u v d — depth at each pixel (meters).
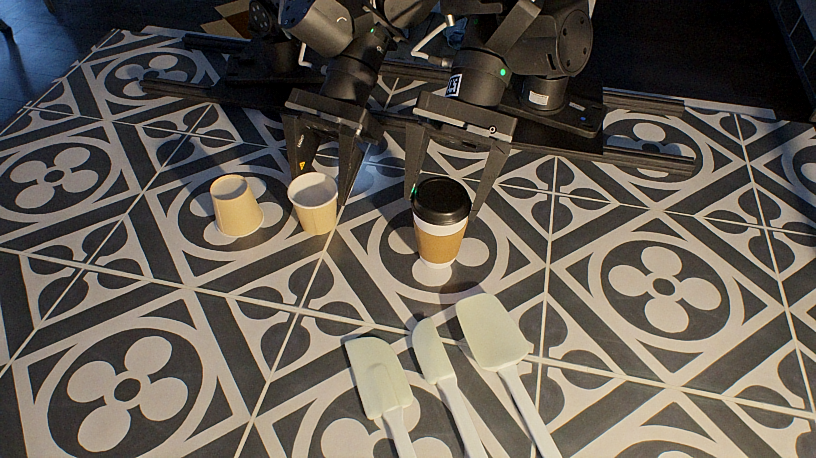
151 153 0.795
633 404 0.552
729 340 0.601
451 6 0.524
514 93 0.840
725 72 2.459
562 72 0.497
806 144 0.823
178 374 0.568
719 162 0.794
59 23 2.683
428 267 0.663
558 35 0.477
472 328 0.591
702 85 2.390
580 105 0.821
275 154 0.796
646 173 0.777
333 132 0.637
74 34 2.617
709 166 0.788
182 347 0.589
